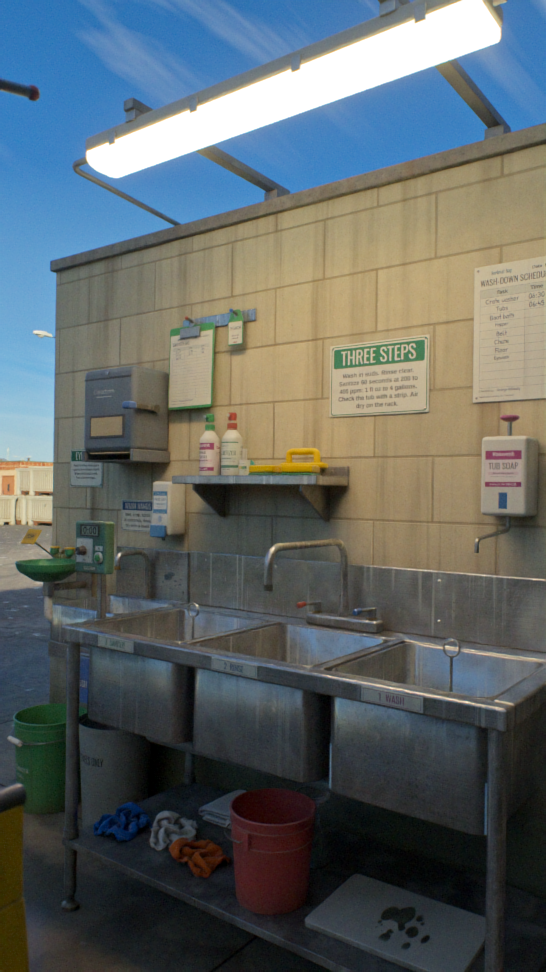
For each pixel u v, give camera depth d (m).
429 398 2.247
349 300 2.420
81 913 2.243
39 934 2.135
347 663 1.825
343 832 2.327
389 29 1.651
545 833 2.027
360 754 1.693
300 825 1.875
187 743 2.369
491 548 2.127
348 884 1.989
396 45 1.651
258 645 2.255
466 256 2.182
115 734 2.679
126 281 3.060
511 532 2.093
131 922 2.200
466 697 1.525
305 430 2.517
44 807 2.916
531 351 2.061
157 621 2.522
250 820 2.047
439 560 2.221
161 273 2.939
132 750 2.716
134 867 2.093
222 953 2.059
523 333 2.075
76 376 3.245
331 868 2.104
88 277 3.205
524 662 1.897
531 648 1.991
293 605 2.458
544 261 2.043
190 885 2.002
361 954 1.714
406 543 2.287
